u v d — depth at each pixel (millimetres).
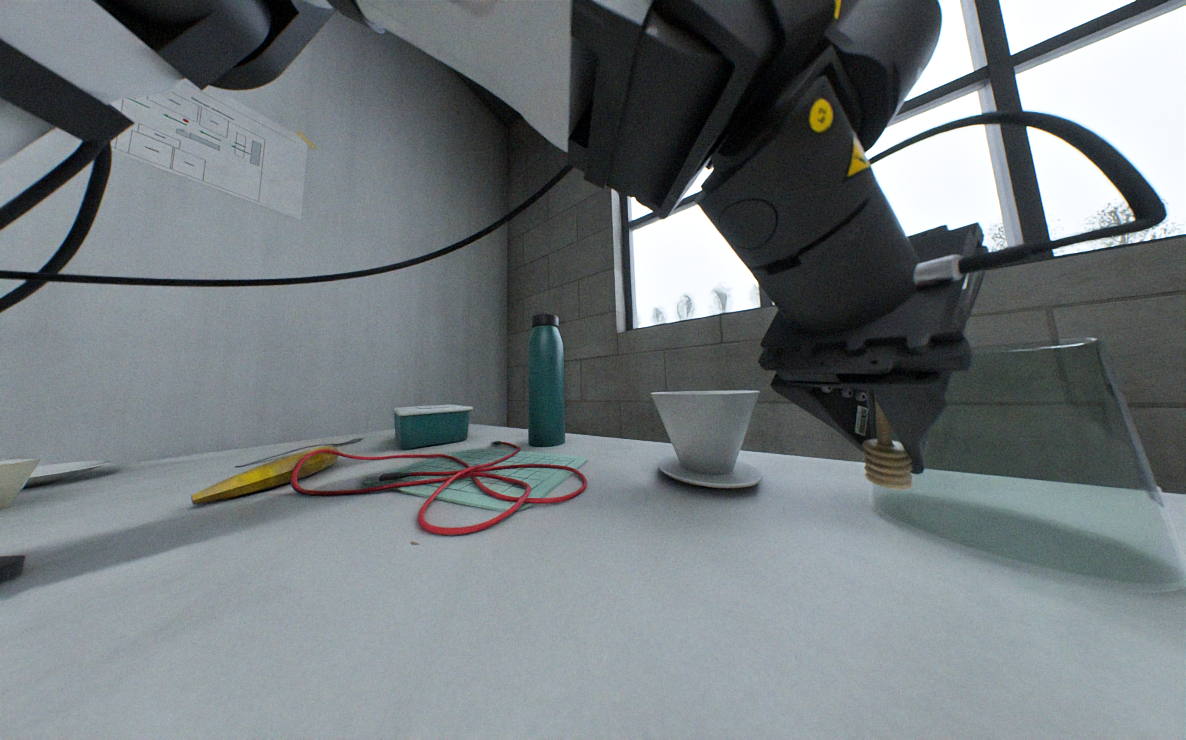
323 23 153
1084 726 74
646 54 90
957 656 93
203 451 645
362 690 88
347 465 372
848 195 101
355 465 370
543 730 76
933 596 120
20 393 488
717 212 122
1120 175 78
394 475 288
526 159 1491
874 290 116
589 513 208
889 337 114
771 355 160
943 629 104
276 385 753
